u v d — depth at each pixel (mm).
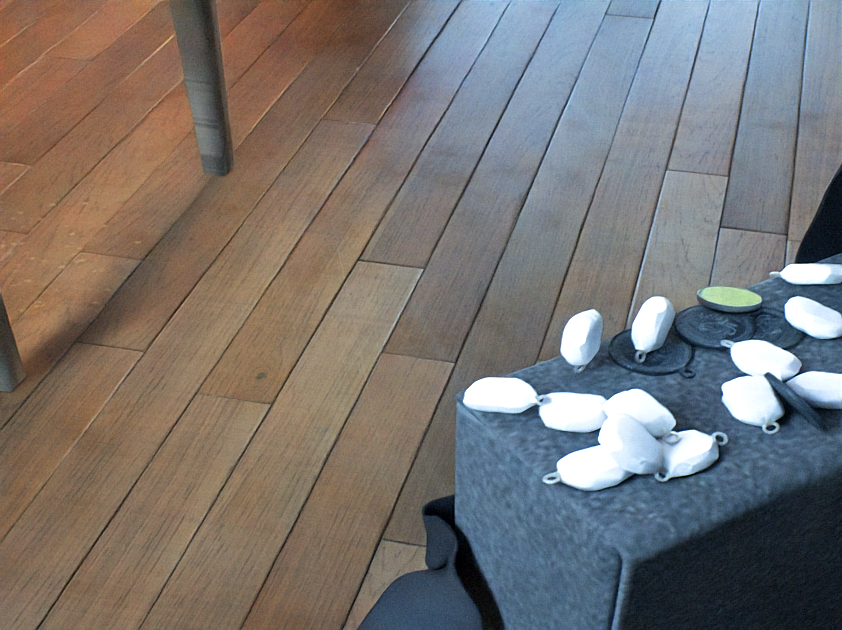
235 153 1258
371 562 817
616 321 1028
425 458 896
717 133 1291
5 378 944
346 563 815
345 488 871
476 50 1456
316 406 942
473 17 1534
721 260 1102
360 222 1152
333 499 862
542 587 501
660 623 478
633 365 509
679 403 493
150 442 910
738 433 479
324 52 1452
